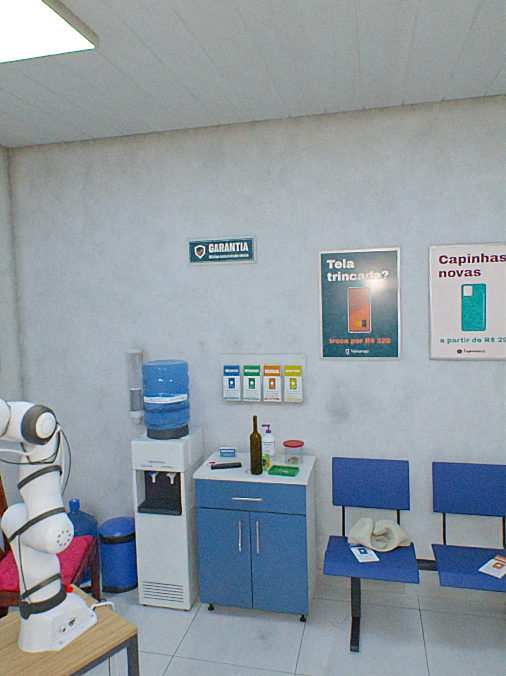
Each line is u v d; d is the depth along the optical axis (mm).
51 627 1463
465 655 2471
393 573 2452
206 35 1949
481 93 2631
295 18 1846
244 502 2721
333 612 2829
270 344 3042
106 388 3316
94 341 3309
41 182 3304
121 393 3295
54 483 1482
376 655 2489
